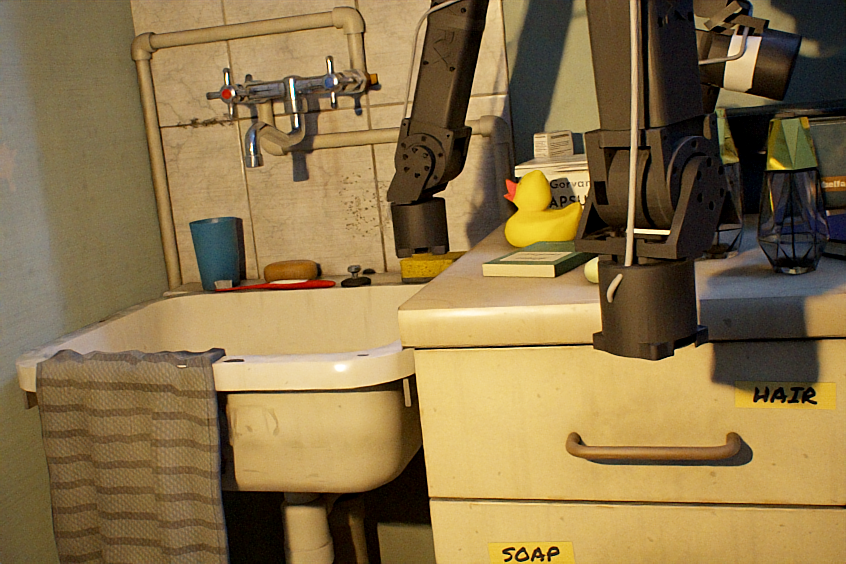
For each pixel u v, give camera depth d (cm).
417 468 153.6
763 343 78.9
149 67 150.7
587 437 84.4
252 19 146.0
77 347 124.5
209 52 148.9
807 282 78.5
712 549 83.3
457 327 83.6
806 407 78.9
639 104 61.4
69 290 133.5
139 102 152.1
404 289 136.0
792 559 81.6
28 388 113.0
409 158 106.0
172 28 149.8
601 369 83.0
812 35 126.5
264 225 151.9
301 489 111.0
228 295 143.8
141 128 152.2
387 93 142.5
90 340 127.1
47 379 110.2
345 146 145.8
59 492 112.5
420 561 156.6
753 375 79.6
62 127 133.8
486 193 141.3
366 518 157.8
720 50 92.3
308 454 108.4
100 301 140.0
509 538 88.2
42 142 129.7
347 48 142.9
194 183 153.8
